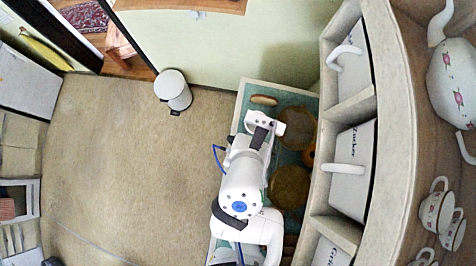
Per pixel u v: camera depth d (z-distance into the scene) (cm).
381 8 16.9
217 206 28.9
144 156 156.6
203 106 165.9
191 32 87.7
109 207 146.2
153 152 157.5
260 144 40.1
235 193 26.6
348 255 19.9
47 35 87.9
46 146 154.9
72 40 117.5
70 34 113.4
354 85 29.3
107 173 152.5
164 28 86.1
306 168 71.6
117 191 149.6
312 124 63.2
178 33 89.7
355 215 21.9
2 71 74.2
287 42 82.0
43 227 133.8
